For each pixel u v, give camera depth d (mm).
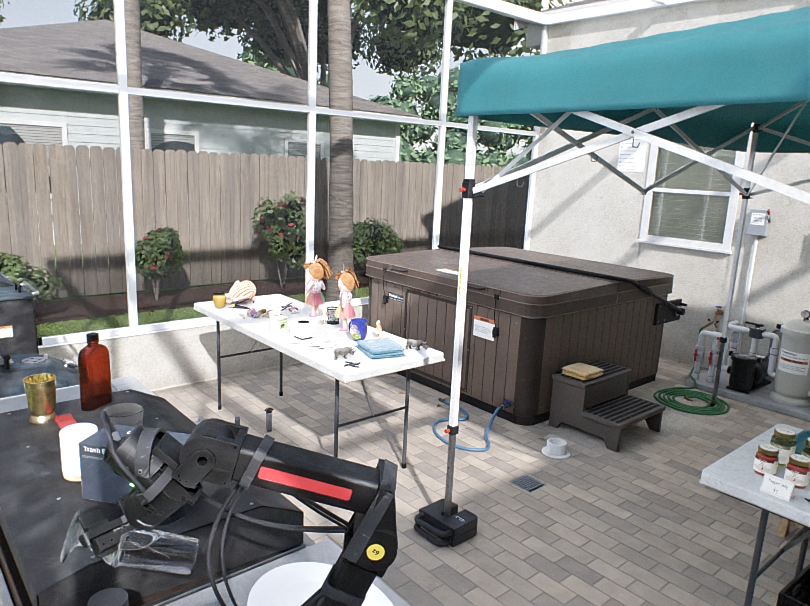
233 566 1296
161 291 8132
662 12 5928
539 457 3936
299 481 814
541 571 2812
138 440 796
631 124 3576
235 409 4466
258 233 8486
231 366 5135
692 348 6054
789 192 1784
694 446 4199
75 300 7429
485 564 2844
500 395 4506
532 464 3837
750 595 2203
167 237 7452
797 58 1691
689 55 1915
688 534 3156
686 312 6062
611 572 2826
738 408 4938
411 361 3316
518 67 2420
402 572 2761
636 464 3899
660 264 6209
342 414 4466
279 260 8432
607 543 3048
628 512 3338
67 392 2177
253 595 1212
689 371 5830
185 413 4355
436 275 4835
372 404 4678
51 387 1652
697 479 3739
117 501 858
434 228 6390
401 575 2741
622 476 3736
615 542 3060
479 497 3423
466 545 2981
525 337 4287
